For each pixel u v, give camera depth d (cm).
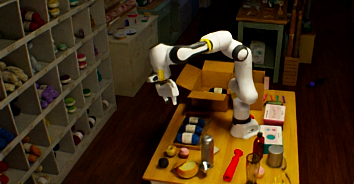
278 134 227.5
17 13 209.6
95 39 352.1
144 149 333.6
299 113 412.0
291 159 218.1
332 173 319.1
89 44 320.2
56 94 268.4
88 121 323.4
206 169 195.6
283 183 197.0
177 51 172.0
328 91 465.4
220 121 251.8
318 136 372.0
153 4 502.8
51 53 256.7
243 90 217.4
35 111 245.0
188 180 195.3
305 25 530.5
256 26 446.3
